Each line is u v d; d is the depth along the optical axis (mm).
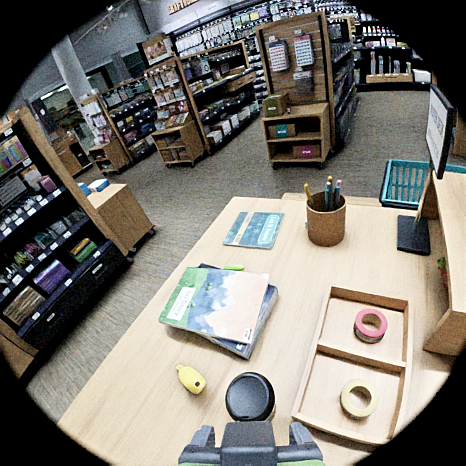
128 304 1607
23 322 1233
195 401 370
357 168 2094
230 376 389
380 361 308
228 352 423
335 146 2550
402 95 3394
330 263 509
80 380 1233
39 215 1511
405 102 3116
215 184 2646
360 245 521
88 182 4353
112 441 340
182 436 331
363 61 3950
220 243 666
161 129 3175
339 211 481
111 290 1769
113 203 1764
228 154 3248
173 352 452
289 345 402
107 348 1367
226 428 131
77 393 1170
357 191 1841
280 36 1872
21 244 1427
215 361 416
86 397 416
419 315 366
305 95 2142
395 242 497
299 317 436
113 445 334
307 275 502
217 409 352
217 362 414
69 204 1638
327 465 252
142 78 4331
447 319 257
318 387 331
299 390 310
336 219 492
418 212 451
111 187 1903
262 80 4801
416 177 860
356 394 307
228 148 3437
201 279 516
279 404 335
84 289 1513
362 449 253
